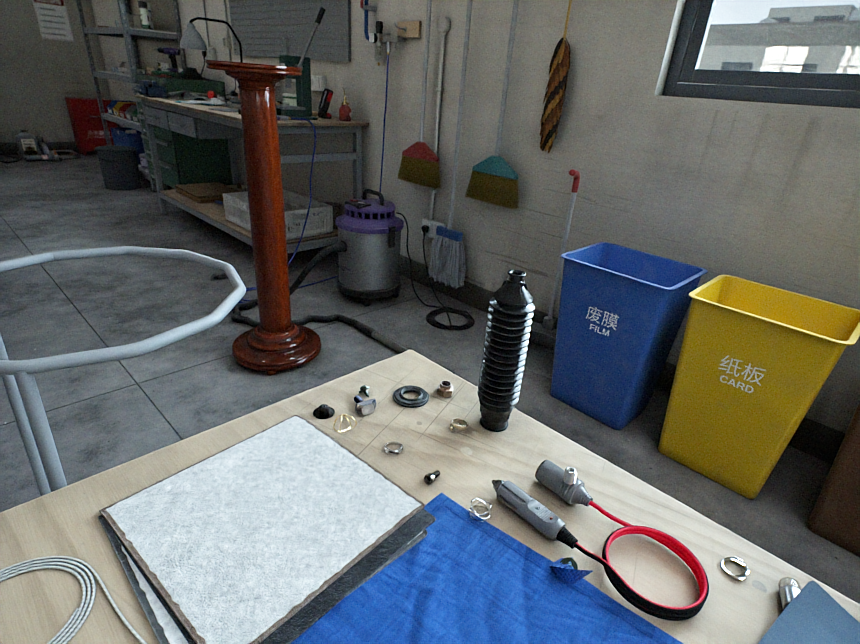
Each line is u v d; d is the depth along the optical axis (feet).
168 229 11.919
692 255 6.164
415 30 8.209
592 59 6.386
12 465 4.840
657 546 1.447
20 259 2.567
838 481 4.472
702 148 5.779
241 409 5.861
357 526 1.408
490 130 7.763
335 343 7.454
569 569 1.292
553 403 6.425
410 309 8.750
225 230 10.465
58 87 18.984
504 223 8.048
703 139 5.748
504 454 1.760
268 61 11.575
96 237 11.022
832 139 4.967
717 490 5.199
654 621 1.240
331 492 1.515
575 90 6.647
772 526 4.811
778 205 5.416
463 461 1.712
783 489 5.287
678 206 6.127
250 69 5.048
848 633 1.217
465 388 2.124
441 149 8.573
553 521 1.417
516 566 1.349
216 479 1.531
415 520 1.446
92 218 12.273
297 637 1.132
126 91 18.729
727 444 5.077
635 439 5.871
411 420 1.898
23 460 4.907
